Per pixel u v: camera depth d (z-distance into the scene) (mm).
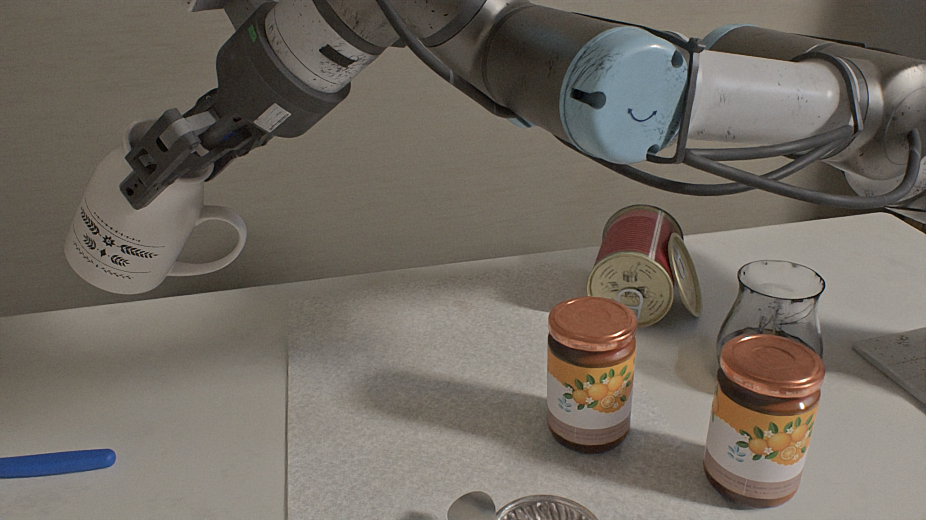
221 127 469
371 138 939
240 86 454
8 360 768
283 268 1001
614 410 573
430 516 550
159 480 600
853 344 709
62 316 843
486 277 871
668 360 712
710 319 772
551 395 589
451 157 968
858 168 459
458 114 943
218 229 961
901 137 444
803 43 500
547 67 367
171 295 992
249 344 772
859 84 429
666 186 406
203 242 965
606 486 568
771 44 515
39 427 668
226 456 622
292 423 652
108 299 980
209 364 743
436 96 928
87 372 741
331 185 959
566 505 527
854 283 822
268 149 924
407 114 932
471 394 676
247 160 926
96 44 838
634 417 637
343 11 418
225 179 932
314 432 640
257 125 469
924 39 1002
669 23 934
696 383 678
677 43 358
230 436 644
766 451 509
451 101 934
